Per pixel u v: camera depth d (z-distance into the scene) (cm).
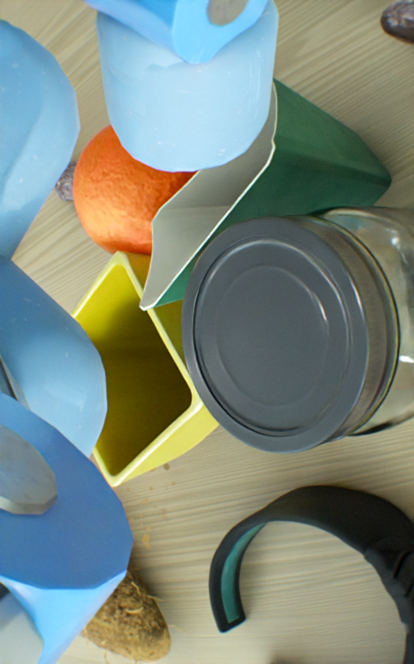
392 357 22.0
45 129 5.9
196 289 25.0
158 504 49.7
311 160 28.3
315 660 41.9
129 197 35.6
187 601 48.9
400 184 35.3
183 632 49.6
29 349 5.5
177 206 35.9
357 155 32.9
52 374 5.6
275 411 23.5
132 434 40.9
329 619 41.0
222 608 44.0
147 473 50.0
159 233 35.5
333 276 21.3
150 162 9.0
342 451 39.3
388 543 33.8
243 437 24.3
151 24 6.8
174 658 50.7
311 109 31.6
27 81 5.7
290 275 22.5
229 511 45.4
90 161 36.7
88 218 37.3
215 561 42.6
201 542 47.3
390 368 22.1
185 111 8.0
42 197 6.5
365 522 35.1
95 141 37.1
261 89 8.3
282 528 42.7
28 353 5.5
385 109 35.3
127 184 35.5
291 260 22.4
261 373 23.7
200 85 7.6
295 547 42.2
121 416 41.2
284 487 42.3
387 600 38.2
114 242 37.4
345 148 32.1
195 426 36.6
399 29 31.6
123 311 41.0
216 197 36.8
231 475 44.9
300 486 41.5
